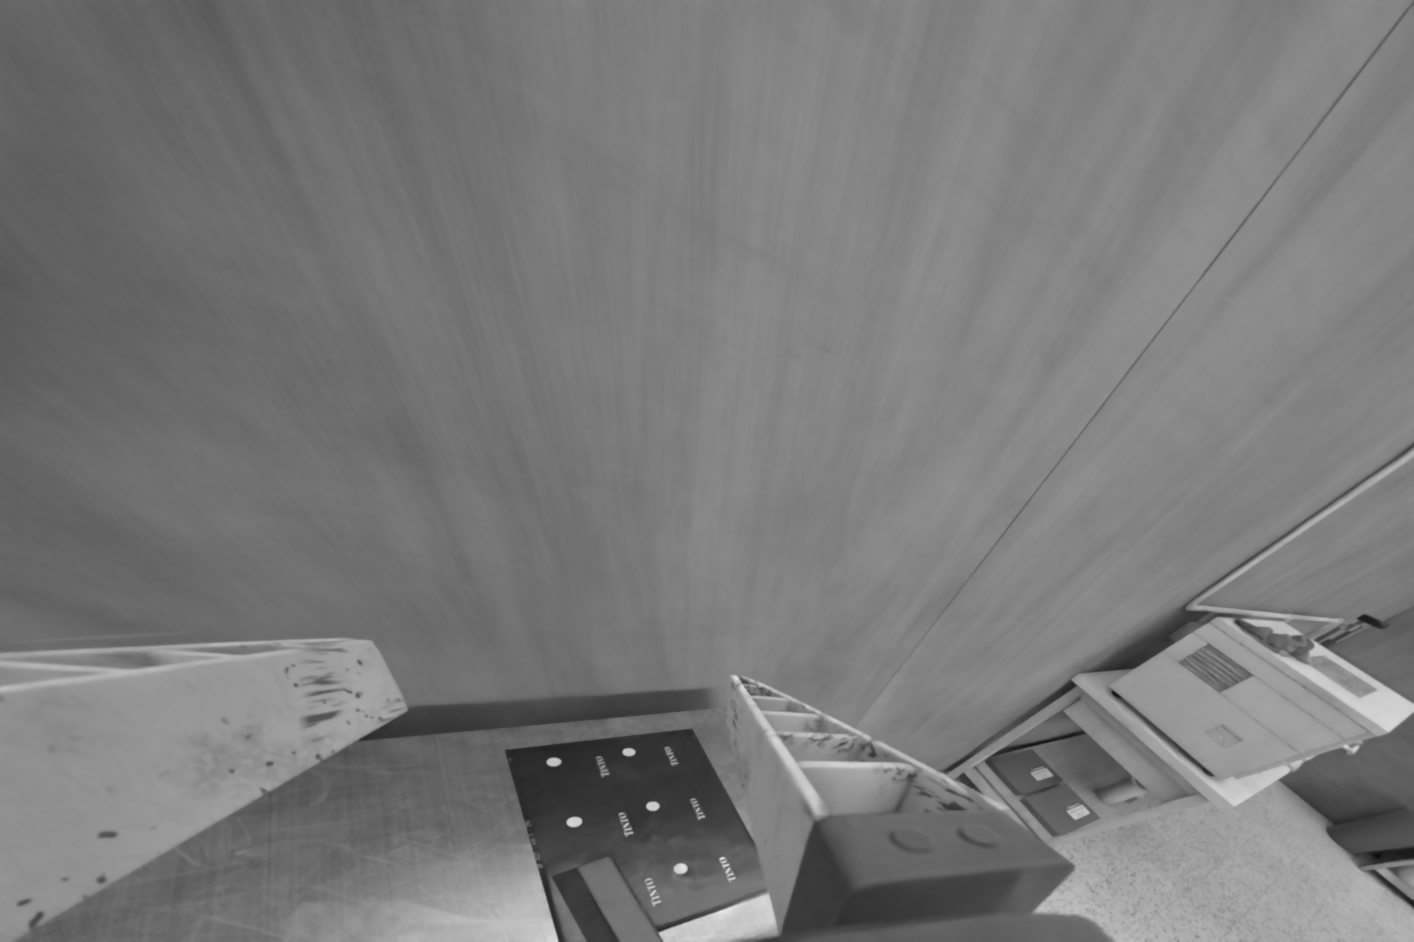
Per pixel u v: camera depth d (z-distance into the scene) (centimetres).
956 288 30.4
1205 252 34.1
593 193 21.4
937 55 21.3
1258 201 32.1
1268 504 76.3
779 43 19.5
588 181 21.0
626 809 46.7
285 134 17.5
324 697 7.6
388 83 17.3
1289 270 37.9
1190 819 258.4
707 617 52.0
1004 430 42.6
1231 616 135.7
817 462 38.7
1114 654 128.2
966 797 5.4
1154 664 117.2
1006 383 38.2
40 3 14.2
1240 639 100.9
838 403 34.7
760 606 53.5
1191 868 226.9
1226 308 39.1
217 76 16.1
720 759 55.3
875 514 46.6
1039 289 32.3
